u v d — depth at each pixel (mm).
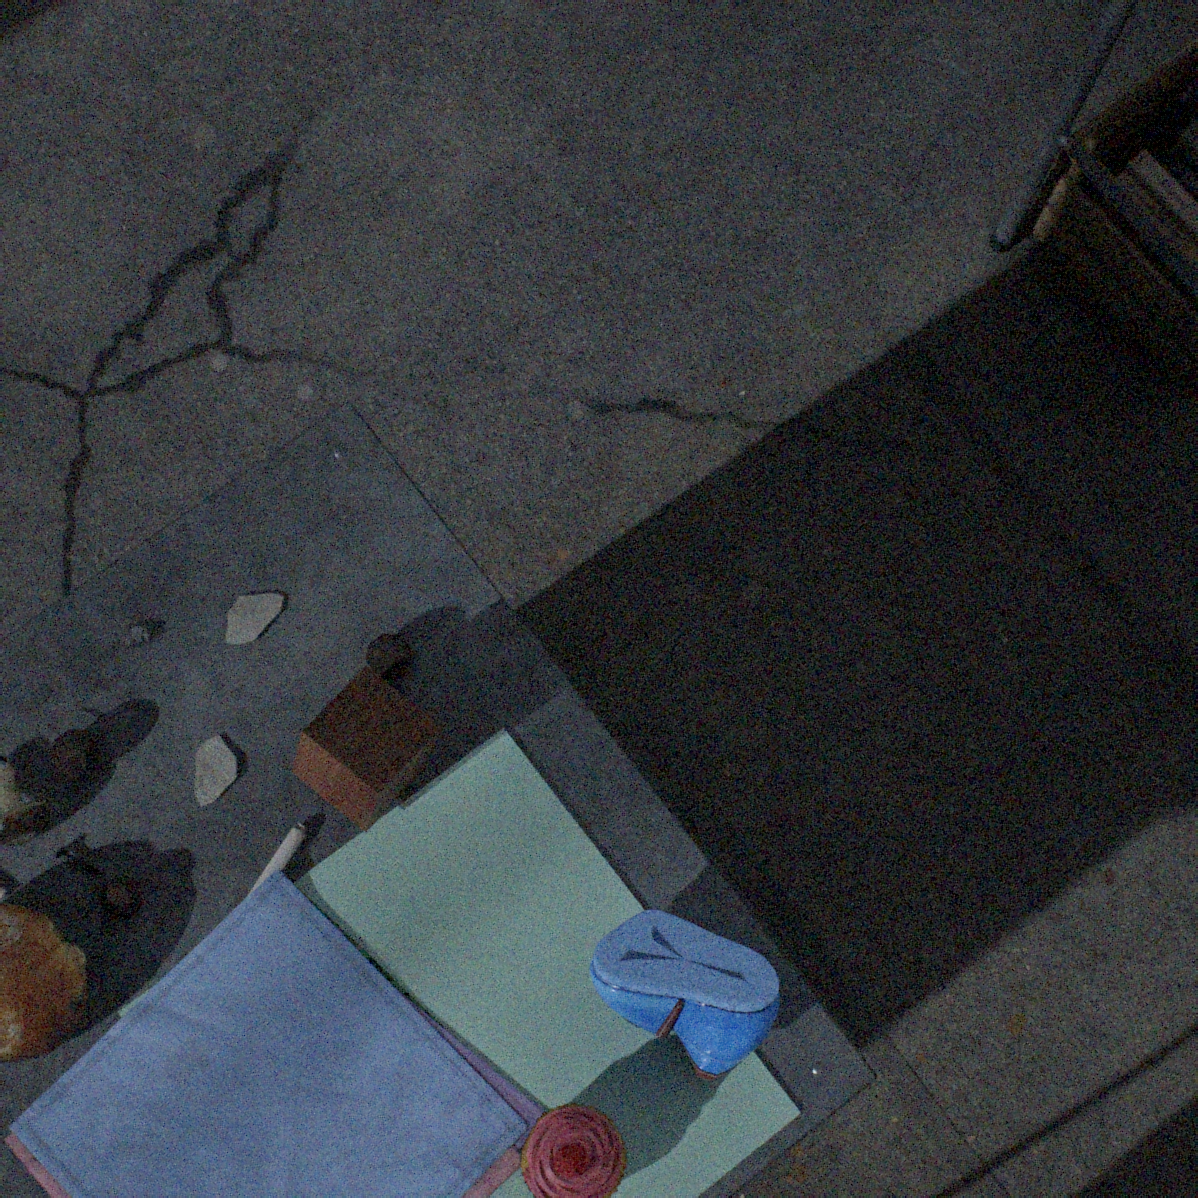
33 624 1534
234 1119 1445
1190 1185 2255
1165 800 2361
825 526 2425
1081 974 2307
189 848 1498
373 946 1483
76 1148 1438
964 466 2452
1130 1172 2255
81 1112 1444
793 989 1491
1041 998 2298
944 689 2382
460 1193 1439
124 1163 1437
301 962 1474
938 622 2402
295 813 1507
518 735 1529
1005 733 2372
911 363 2481
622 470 2432
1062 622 2409
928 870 2329
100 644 1532
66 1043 1460
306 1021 1464
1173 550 2437
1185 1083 2282
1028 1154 2255
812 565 2413
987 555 2425
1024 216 2447
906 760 2359
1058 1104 2270
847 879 2322
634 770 1526
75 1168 1434
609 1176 1412
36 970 1417
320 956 1476
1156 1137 2266
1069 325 2503
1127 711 2385
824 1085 1475
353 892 1492
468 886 1497
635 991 1423
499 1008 1476
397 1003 1470
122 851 1495
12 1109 1447
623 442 2440
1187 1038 2294
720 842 2326
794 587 2405
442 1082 1457
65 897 1485
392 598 1551
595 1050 1472
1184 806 2360
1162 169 2398
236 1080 1452
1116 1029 2293
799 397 2464
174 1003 1463
